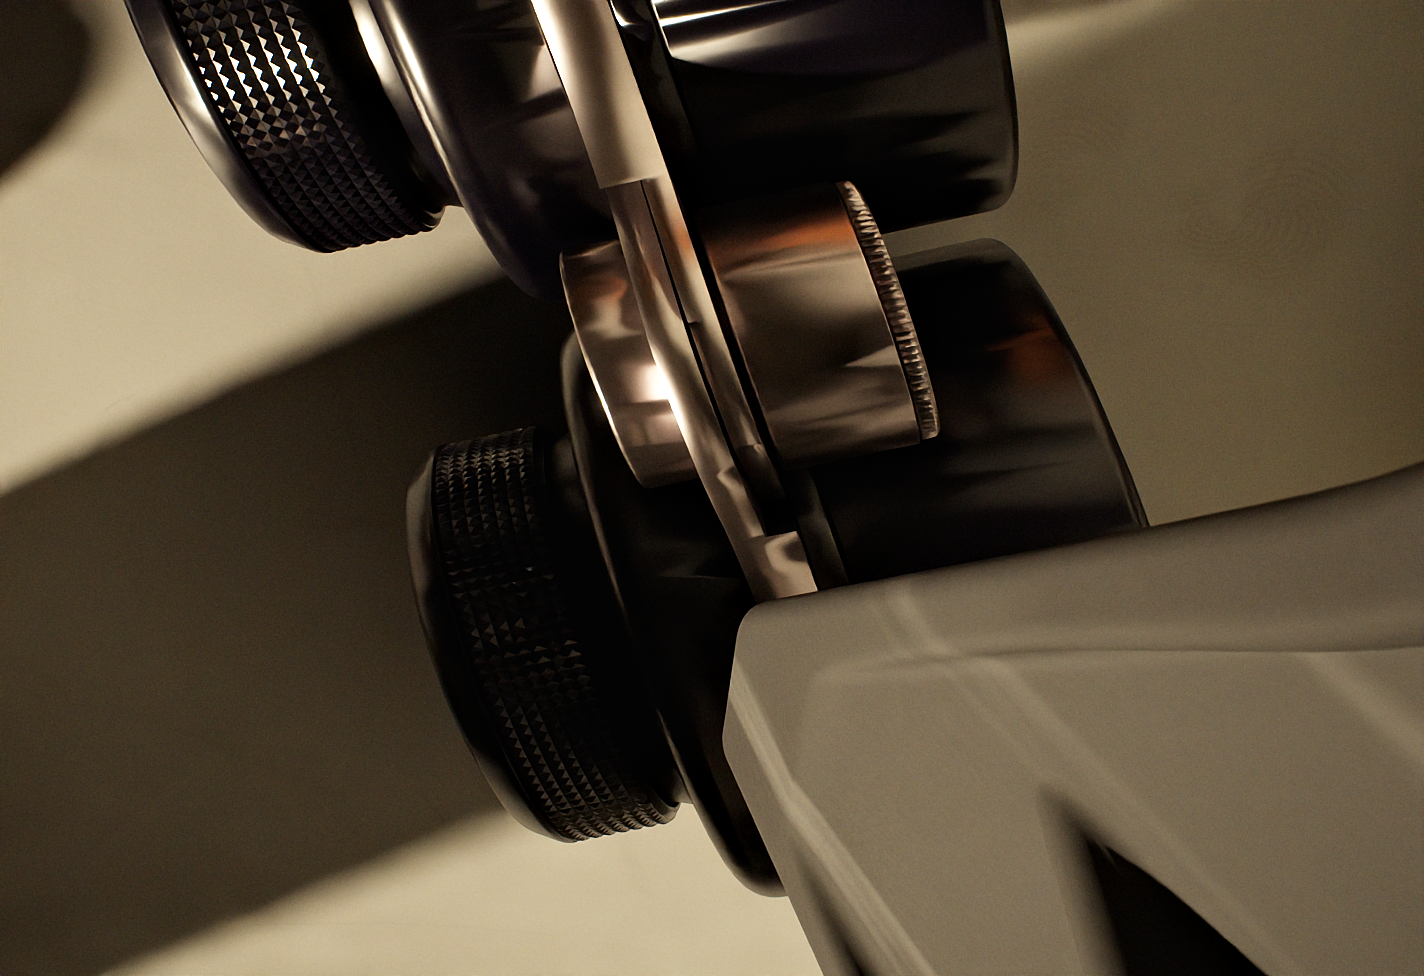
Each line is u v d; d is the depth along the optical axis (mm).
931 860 76
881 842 81
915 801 77
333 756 178
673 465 109
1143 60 159
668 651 118
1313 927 53
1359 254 165
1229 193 163
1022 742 68
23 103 156
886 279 104
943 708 73
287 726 177
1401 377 169
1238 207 163
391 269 162
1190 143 161
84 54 155
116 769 177
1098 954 59
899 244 163
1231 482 172
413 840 181
